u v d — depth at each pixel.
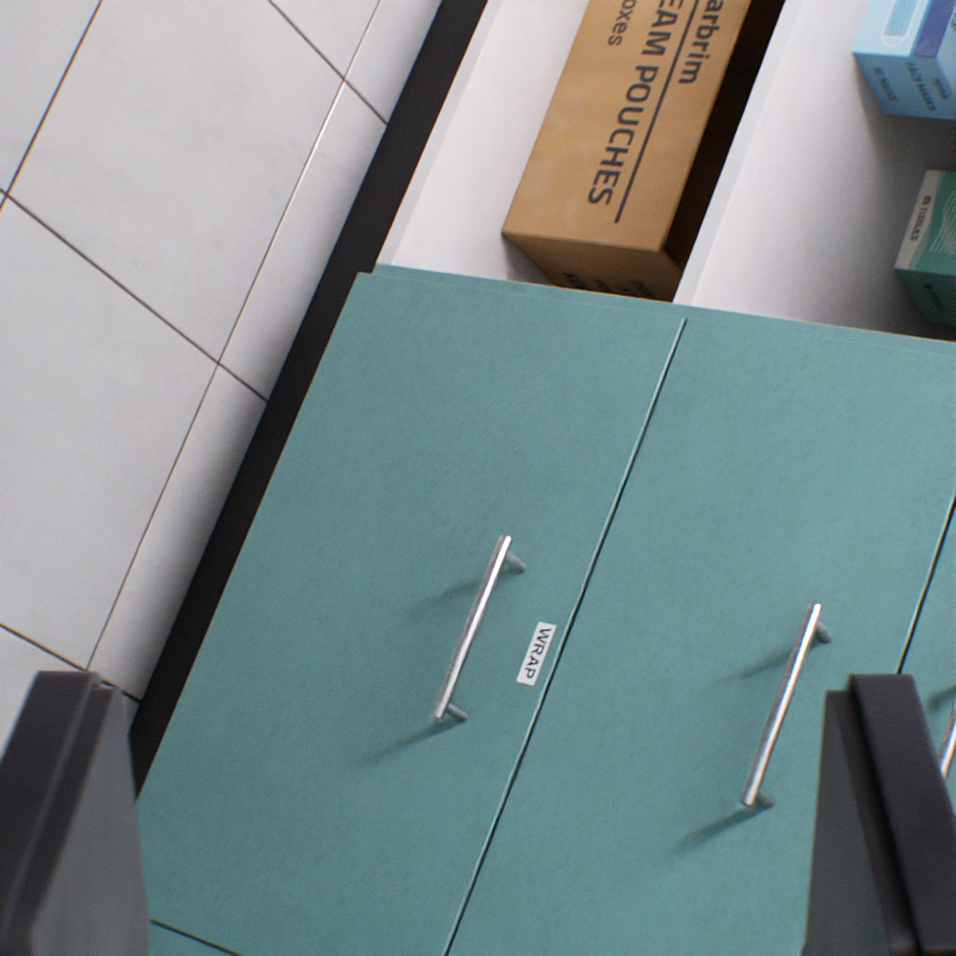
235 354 1.905
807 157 1.848
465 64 1.940
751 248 1.789
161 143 1.780
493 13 1.950
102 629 1.820
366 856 1.610
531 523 1.666
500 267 2.019
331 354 1.841
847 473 1.549
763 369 1.622
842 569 1.518
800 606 1.522
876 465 1.540
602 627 1.595
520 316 1.758
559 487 1.667
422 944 1.555
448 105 1.928
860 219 1.957
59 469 1.746
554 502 1.664
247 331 1.913
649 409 1.658
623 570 1.607
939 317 2.105
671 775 1.515
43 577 1.751
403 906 1.576
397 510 1.735
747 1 1.969
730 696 1.519
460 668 1.597
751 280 1.798
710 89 1.949
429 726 1.632
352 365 1.824
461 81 1.933
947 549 1.485
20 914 0.147
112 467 1.798
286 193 1.925
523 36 1.987
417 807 1.607
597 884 1.507
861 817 0.157
